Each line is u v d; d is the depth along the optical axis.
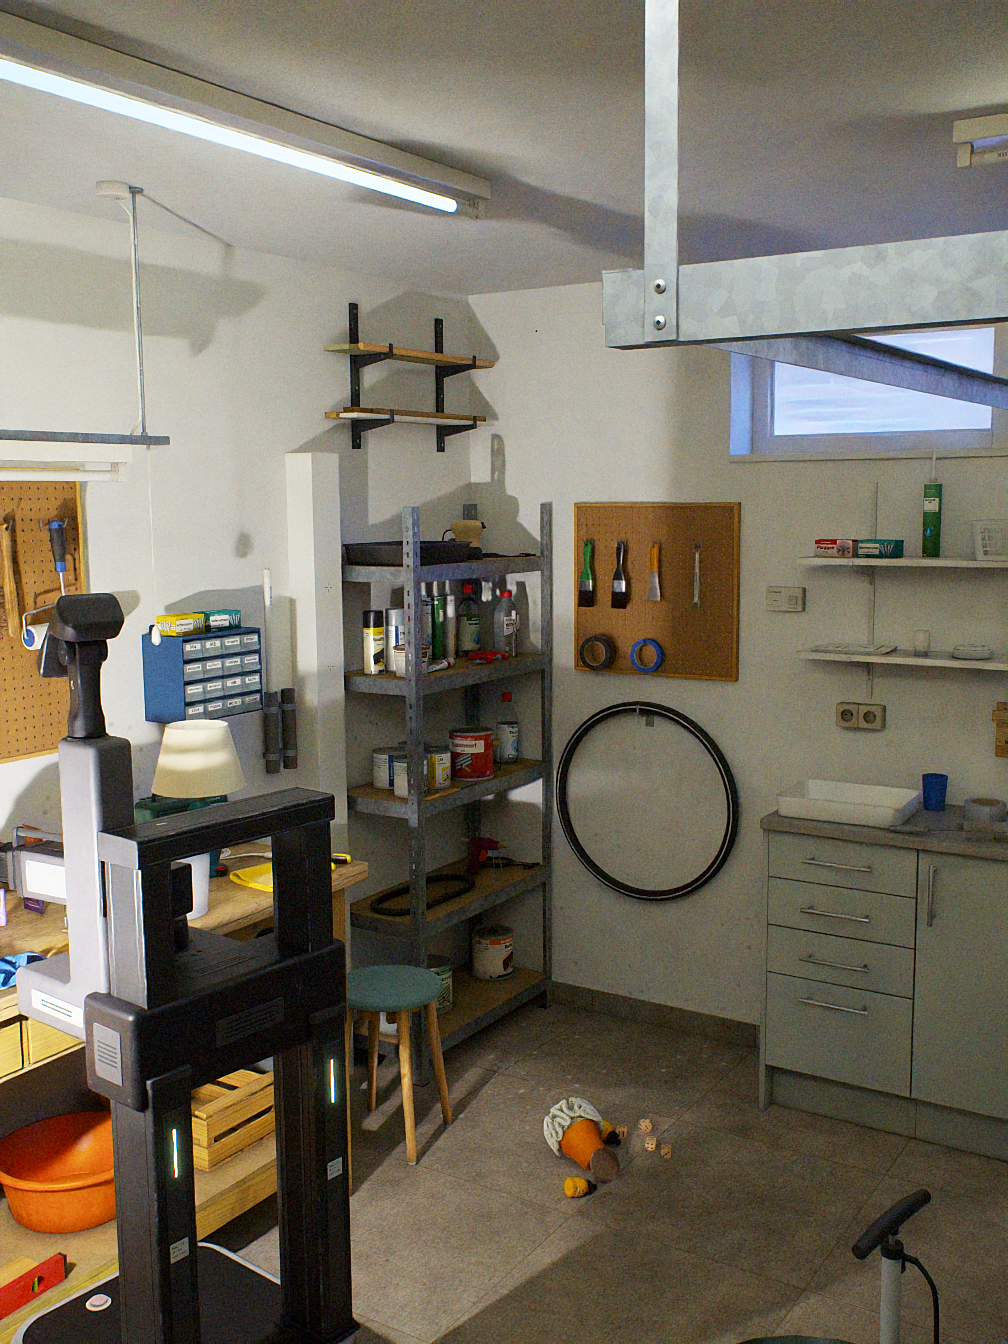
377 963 4.530
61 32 2.017
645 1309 3.038
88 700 2.217
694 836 4.500
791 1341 1.814
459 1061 4.379
